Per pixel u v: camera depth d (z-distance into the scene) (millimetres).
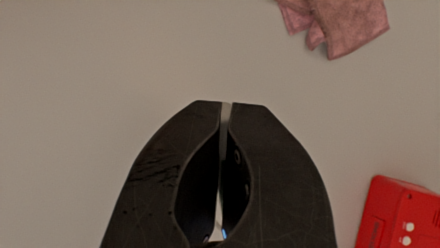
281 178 110
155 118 290
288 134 132
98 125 279
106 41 279
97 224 282
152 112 289
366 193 341
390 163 347
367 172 341
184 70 294
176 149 119
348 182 336
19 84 265
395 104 346
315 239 94
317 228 96
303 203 102
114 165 283
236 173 132
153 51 288
